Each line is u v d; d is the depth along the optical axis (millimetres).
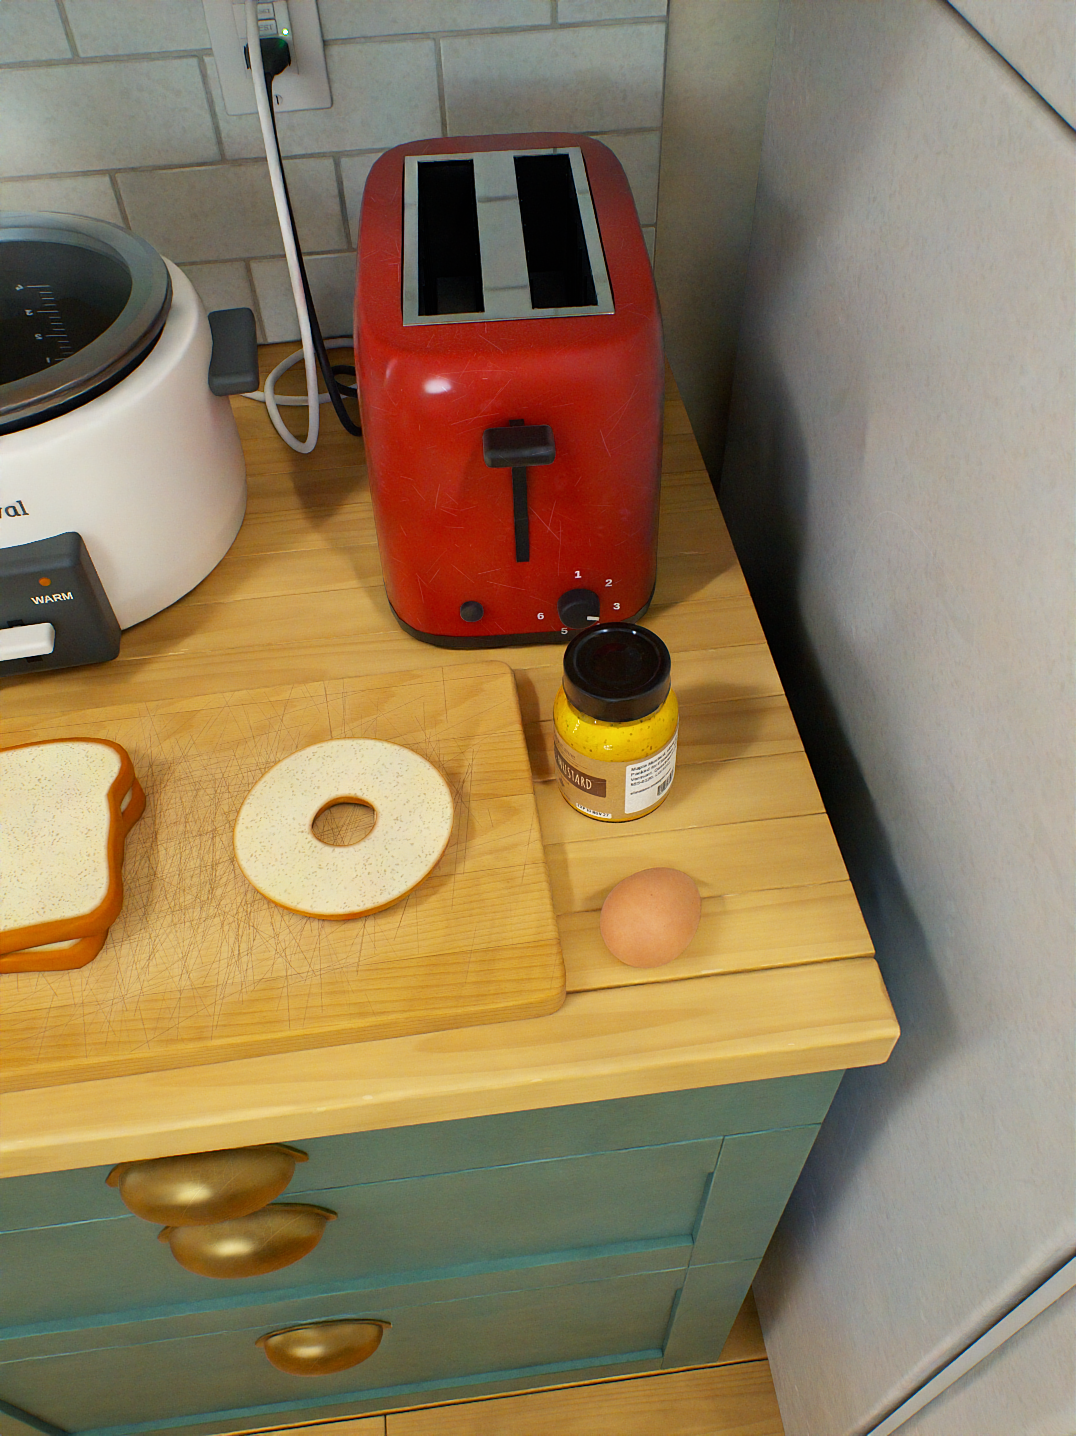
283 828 556
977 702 545
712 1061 517
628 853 585
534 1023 527
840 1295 898
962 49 492
